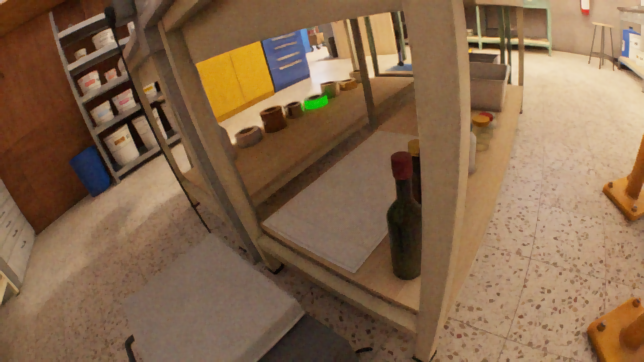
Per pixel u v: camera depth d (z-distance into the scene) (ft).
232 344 1.129
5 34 3.157
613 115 3.957
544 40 9.690
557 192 2.833
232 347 1.114
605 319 1.261
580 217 2.363
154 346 1.122
